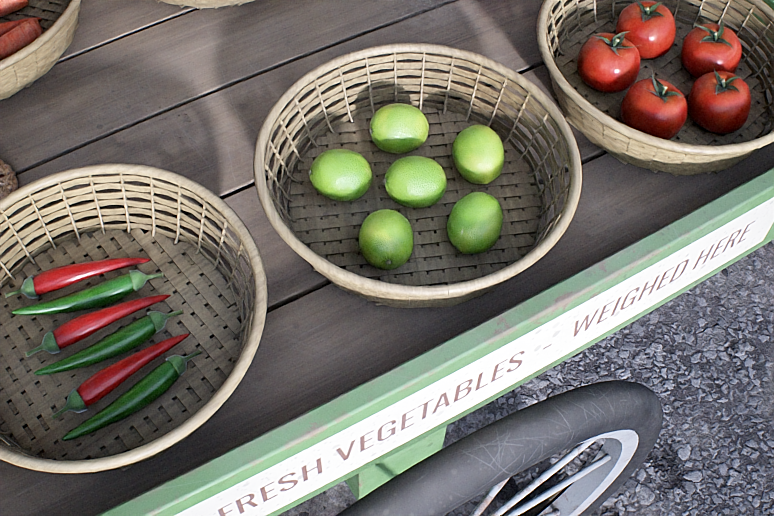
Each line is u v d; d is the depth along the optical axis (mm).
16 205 713
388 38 905
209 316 716
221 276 740
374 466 888
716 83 820
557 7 941
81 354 674
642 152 787
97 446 651
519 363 730
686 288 828
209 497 609
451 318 726
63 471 582
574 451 908
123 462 587
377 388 641
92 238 755
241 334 702
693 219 732
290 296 735
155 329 694
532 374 770
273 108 764
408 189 750
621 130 765
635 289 748
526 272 753
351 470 712
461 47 901
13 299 718
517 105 805
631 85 855
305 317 723
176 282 733
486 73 811
